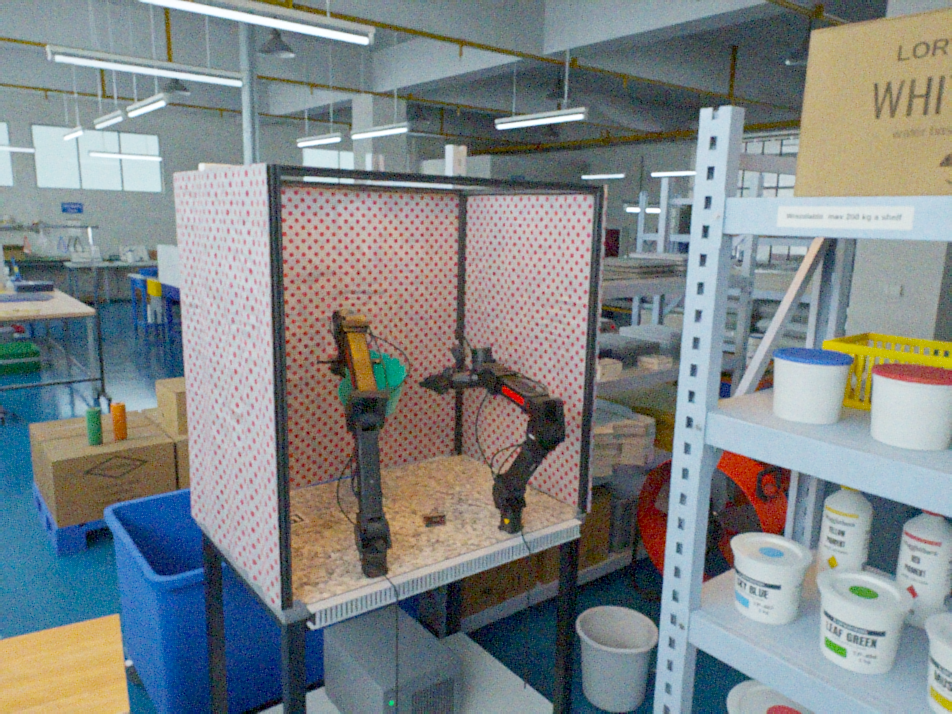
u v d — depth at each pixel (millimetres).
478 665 2495
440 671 2111
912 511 4539
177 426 4039
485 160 15985
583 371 2074
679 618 1398
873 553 3945
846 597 1212
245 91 7211
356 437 1728
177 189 1868
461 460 2545
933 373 1135
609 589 3487
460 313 2490
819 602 1438
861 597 1225
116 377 7601
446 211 2422
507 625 3159
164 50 8958
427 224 2383
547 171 16943
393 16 6761
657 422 3676
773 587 1332
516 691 2364
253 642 2347
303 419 2228
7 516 4159
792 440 1185
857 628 1198
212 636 2104
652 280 3412
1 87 11191
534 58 7737
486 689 2370
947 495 1014
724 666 2910
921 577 1337
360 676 2101
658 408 3659
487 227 2360
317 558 1801
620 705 2602
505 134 17376
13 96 12718
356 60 10543
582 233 2023
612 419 3434
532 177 16686
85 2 8372
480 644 3015
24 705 1293
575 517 2087
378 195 2253
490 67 8697
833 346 1372
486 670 2469
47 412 6259
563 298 2112
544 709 2282
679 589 1394
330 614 1598
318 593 1636
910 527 1355
